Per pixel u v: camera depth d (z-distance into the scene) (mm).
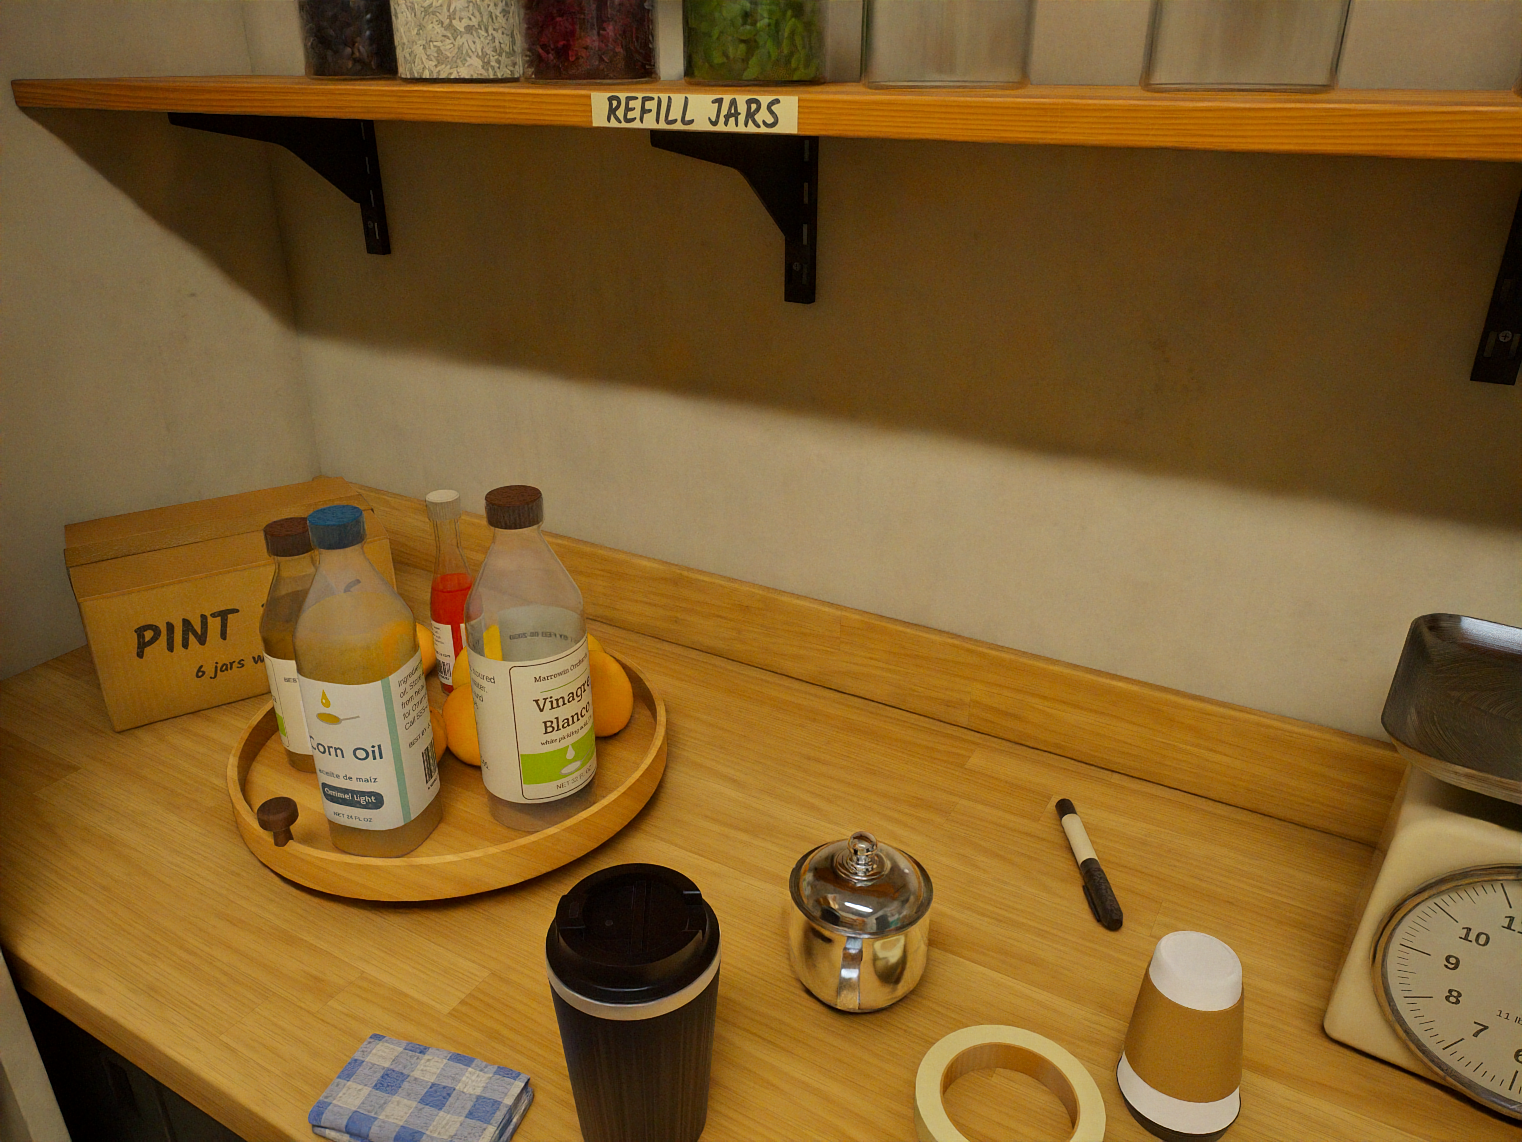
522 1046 683
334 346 1270
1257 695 872
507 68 827
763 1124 633
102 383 1111
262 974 737
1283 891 808
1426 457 752
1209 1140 616
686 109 658
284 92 818
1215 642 873
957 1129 607
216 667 1021
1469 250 699
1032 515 912
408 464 1279
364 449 1309
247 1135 662
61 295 1060
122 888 813
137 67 1076
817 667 1061
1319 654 836
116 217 1089
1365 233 723
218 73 1147
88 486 1121
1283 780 867
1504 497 738
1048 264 833
